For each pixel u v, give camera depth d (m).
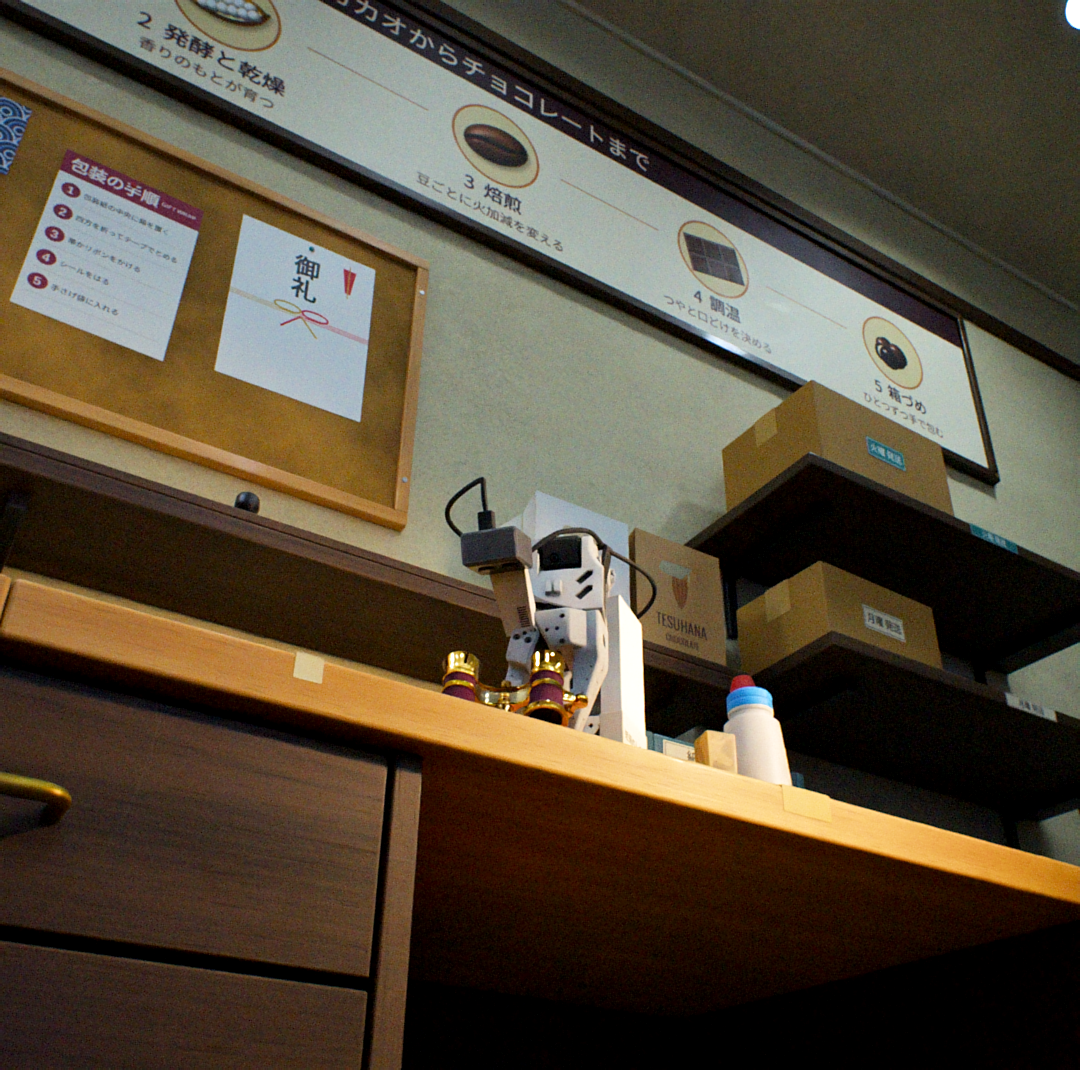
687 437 1.997
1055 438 2.746
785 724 1.664
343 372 1.625
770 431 1.848
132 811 0.611
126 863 0.598
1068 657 2.351
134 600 1.324
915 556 1.845
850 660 1.529
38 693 0.611
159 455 1.424
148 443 1.411
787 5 2.411
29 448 1.121
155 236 1.552
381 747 0.711
